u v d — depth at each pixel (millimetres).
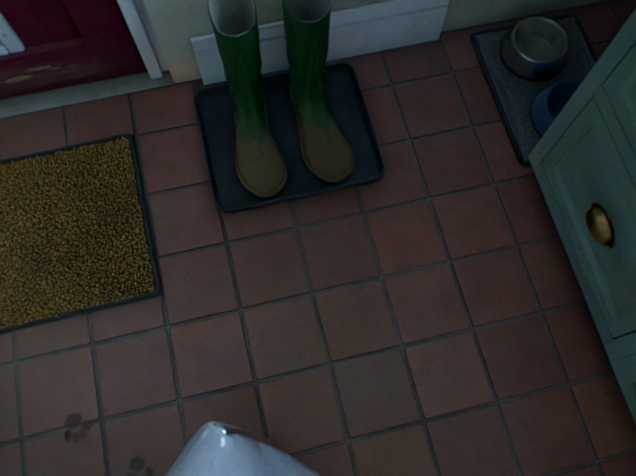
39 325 1247
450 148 1405
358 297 1280
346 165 1330
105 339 1240
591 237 1111
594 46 1513
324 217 1340
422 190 1367
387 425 1194
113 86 1437
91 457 1163
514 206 1359
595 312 1146
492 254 1319
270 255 1308
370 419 1197
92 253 1294
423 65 1481
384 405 1206
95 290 1262
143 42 1321
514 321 1270
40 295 1259
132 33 1287
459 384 1223
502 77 1466
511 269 1308
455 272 1304
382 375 1226
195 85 1451
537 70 1436
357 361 1235
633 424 1204
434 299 1282
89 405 1195
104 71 1405
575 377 1233
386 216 1344
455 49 1498
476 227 1339
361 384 1219
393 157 1394
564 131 1111
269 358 1234
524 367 1238
